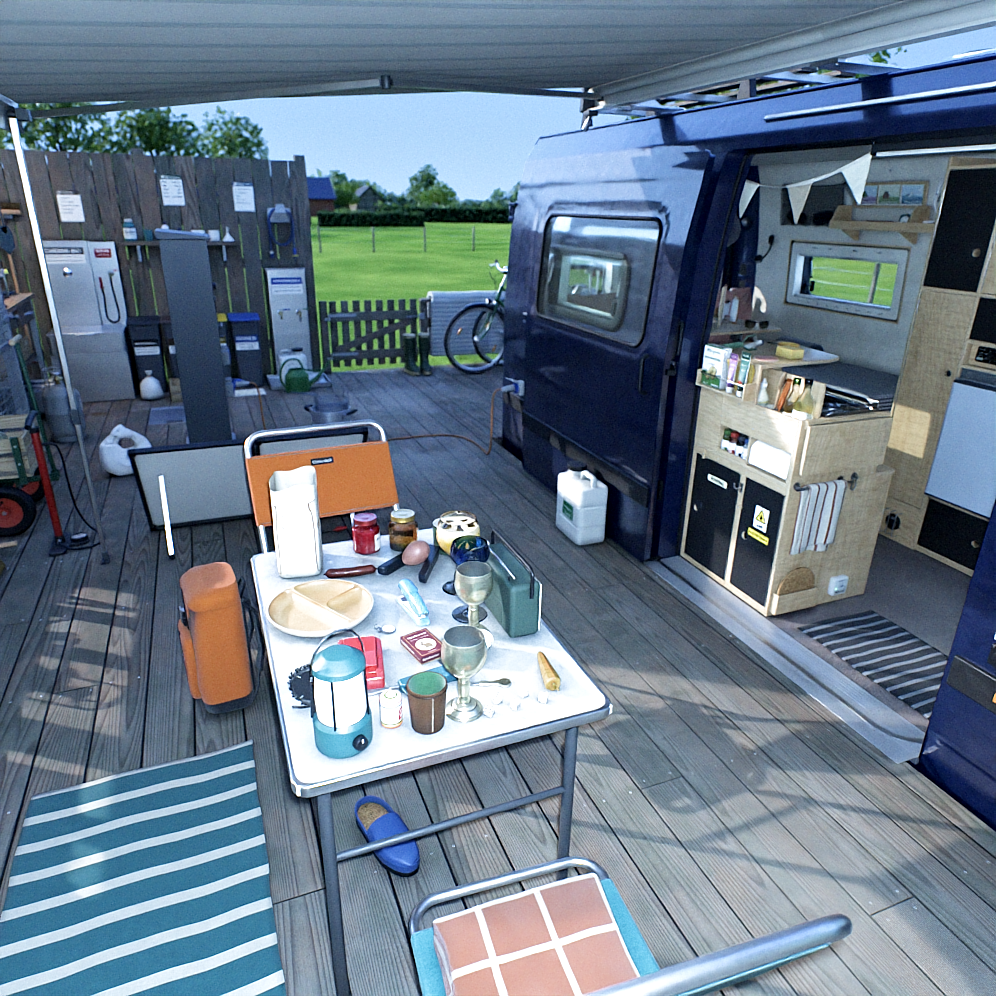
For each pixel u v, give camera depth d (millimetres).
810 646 2808
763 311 5164
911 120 2123
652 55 2591
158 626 2860
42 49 1803
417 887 1787
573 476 3644
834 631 2900
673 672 2635
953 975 1603
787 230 4811
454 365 7131
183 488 3524
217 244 6304
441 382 6888
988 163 3286
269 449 3492
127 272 6274
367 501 2425
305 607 1653
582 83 3292
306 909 1725
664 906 1753
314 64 2233
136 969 1581
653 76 3013
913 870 1858
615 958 1084
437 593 1747
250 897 1748
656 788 2105
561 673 1455
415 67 2425
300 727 1292
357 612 1644
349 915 1713
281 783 2098
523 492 4271
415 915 1218
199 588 2252
